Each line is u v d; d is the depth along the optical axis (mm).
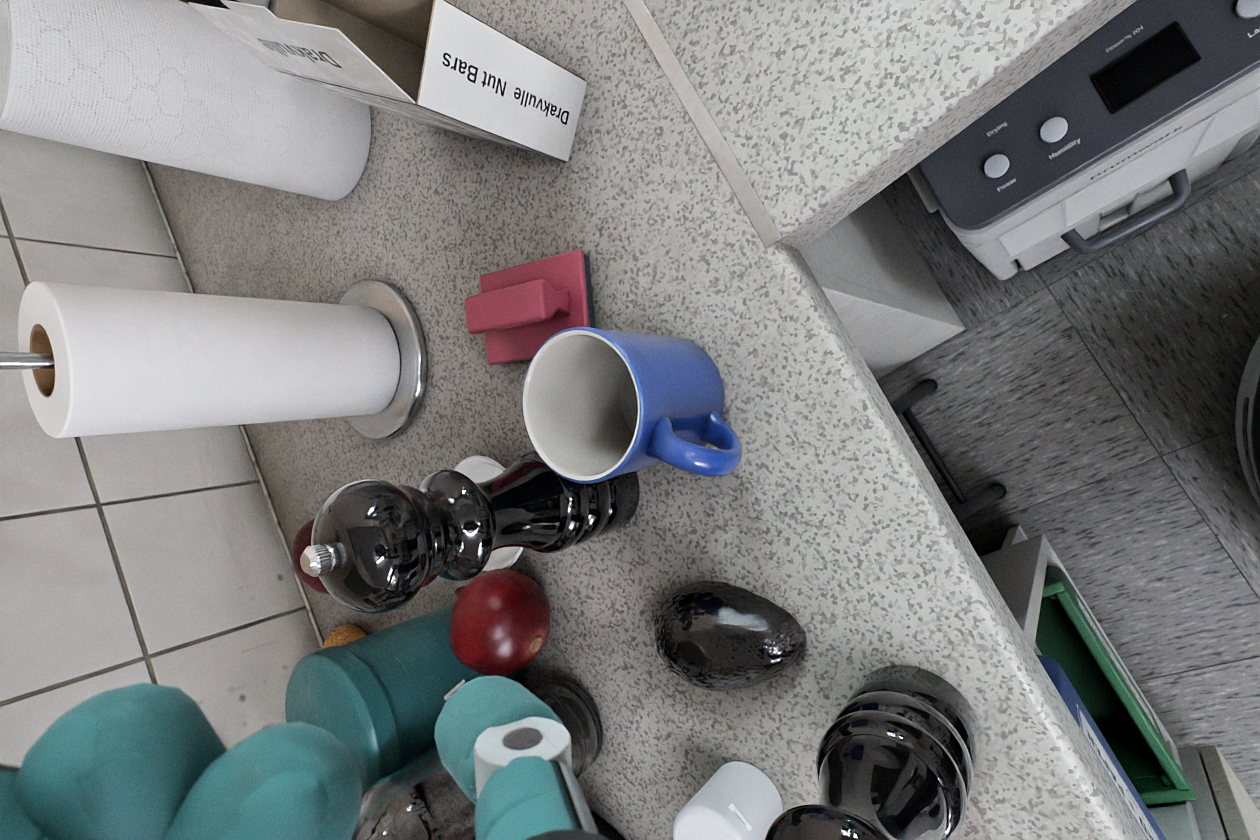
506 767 101
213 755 91
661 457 321
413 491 312
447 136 502
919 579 338
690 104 381
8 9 368
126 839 81
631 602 449
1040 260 967
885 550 346
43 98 397
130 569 604
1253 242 897
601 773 483
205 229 745
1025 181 622
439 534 307
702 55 374
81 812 79
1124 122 577
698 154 383
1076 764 308
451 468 542
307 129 512
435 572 311
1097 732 605
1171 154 665
